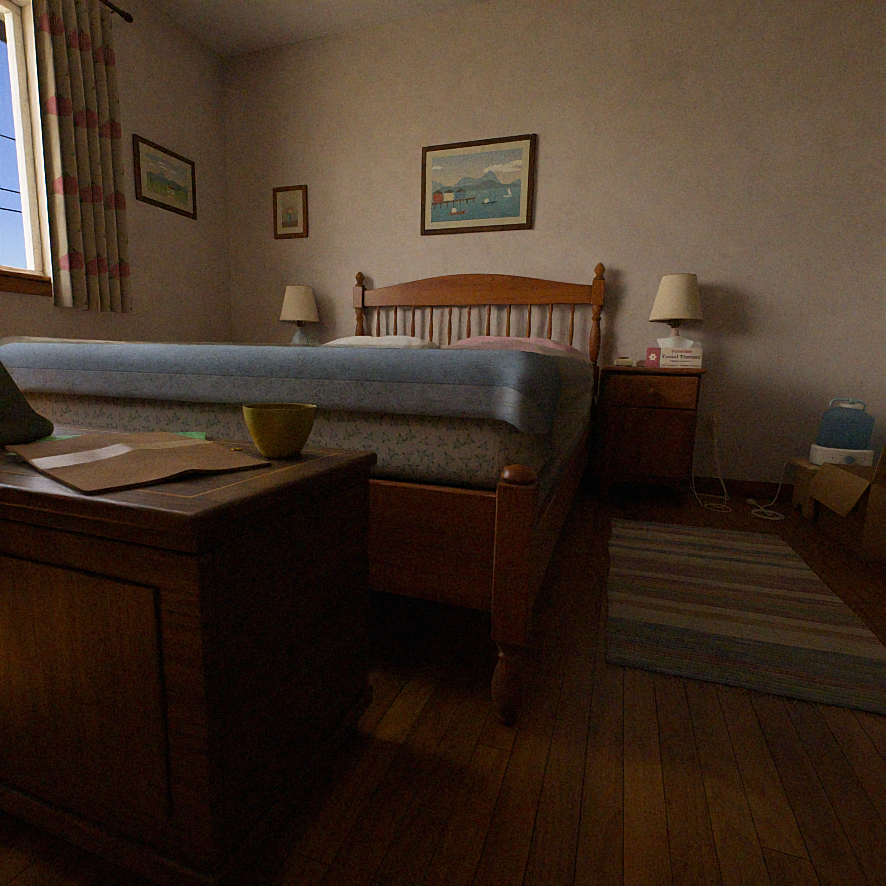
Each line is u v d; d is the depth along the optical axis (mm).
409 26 2763
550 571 1561
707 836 688
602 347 2656
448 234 2844
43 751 595
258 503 536
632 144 2486
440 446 916
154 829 553
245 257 3303
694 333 2506
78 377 1172
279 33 2914
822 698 977
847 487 1781
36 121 2285
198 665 498
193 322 3107
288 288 3000
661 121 2432
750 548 1787
